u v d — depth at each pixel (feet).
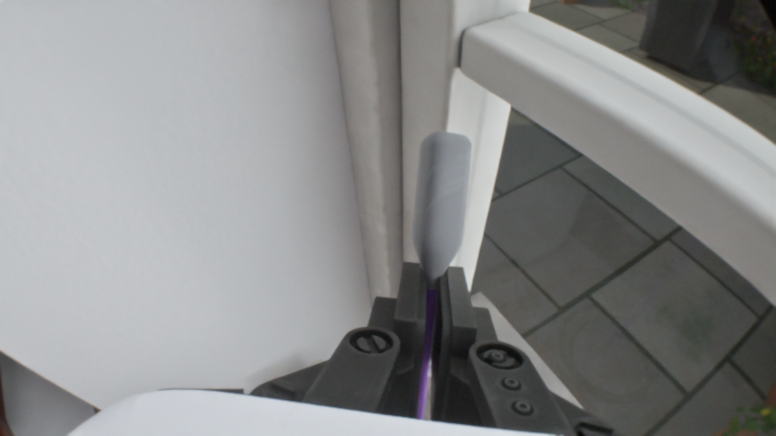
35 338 0.910
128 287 0.955
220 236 0.991
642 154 0.373
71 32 0.566
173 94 0.712
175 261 0.974
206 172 0.854
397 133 0.818
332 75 0.844
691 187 0.339
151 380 1.244
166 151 0.778
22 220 0.716
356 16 0.657
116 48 0.615
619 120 0.383
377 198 0.960
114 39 0.604
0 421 1.323
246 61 0.737
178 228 0.914
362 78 0.745
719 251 0.336
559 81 0.432
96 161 0.720
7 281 0.778
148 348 1.137
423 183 0.363
